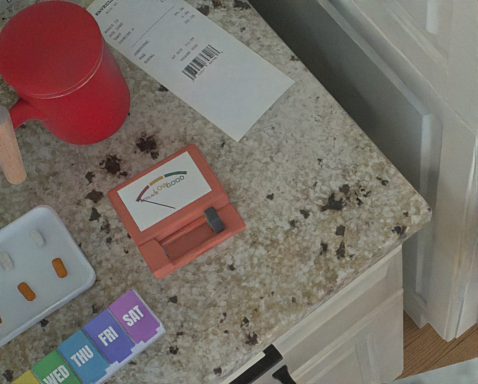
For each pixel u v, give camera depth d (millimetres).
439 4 778
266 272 820
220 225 812
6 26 757
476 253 1212
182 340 800
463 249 1175
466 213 1065
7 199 837
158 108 867
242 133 859
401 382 923
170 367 792
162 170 823
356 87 1096
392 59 930
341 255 826
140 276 816
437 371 927
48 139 855
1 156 775
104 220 832
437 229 1198
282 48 888
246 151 855
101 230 829
